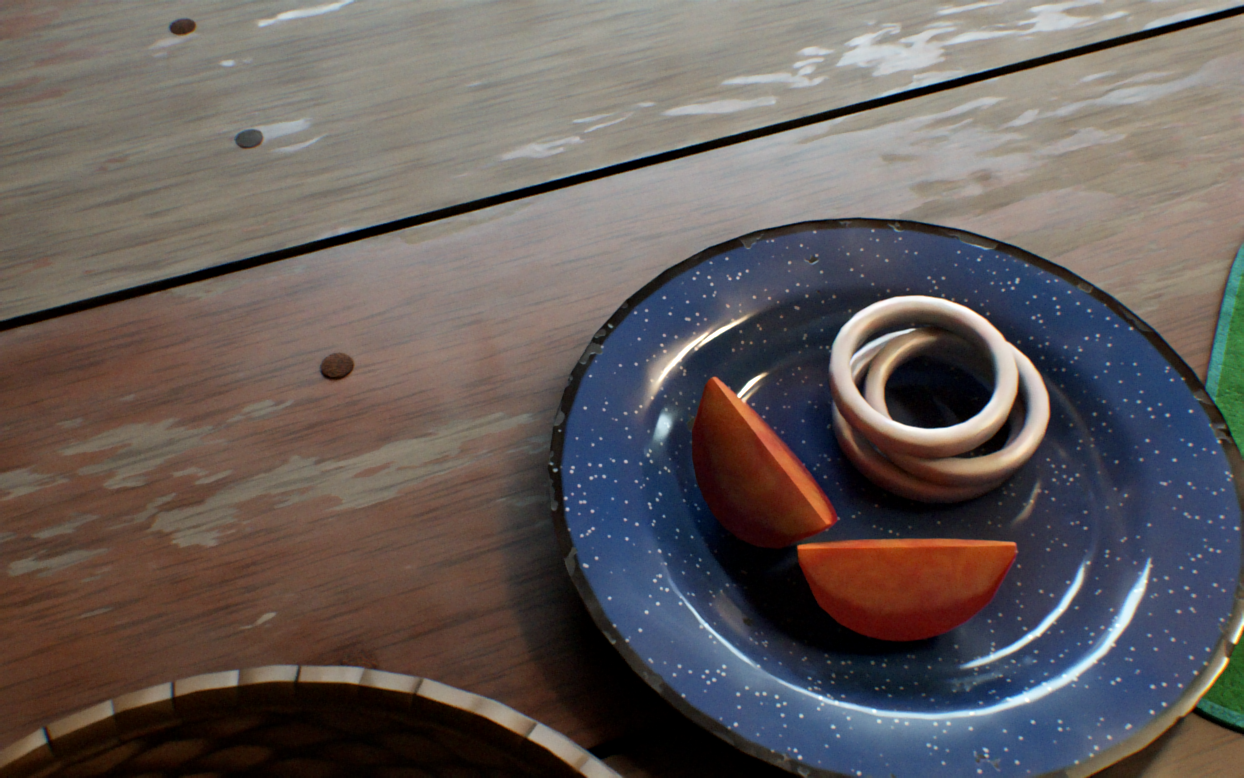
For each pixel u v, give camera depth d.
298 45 0.549
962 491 0.407
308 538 0.410
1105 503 0.411
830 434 0.432
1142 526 0.398
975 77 0.542
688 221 0.491
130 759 0.297
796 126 0.526
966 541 0.379
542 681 0.382
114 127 0.519
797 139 0.518
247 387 0.444
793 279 0.452
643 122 0.522
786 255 0.455
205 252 0.480
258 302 0.466
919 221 0.492
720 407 0.404
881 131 0.521
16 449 0.429
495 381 0.446
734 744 0.349
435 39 0.552
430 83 0.535
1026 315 0.443
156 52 0.546
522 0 0.567
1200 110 0.529
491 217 0.492
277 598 0.397
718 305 0.444
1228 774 0.366
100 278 0.472
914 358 0.449
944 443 0.397
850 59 0.546
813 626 0.390
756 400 0.440
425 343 0.456
